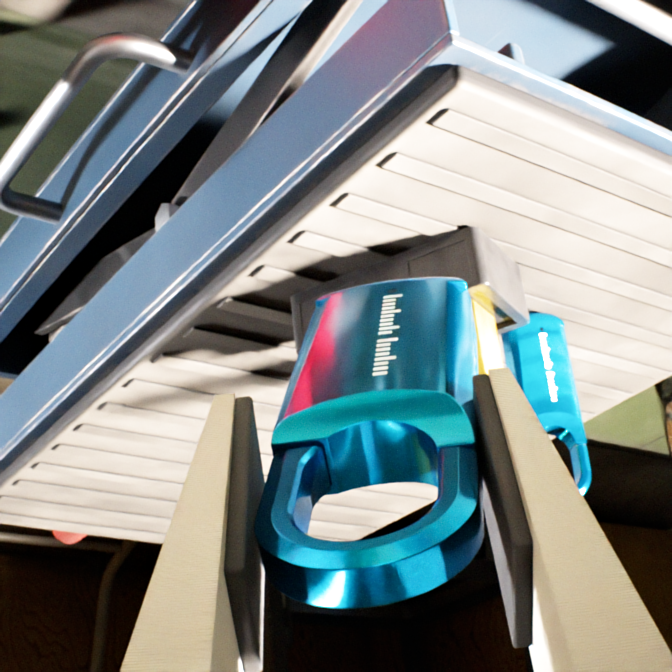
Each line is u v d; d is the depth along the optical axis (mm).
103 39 448
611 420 934
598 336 481
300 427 144
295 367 161
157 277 448
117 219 607
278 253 400
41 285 587
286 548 122
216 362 468
